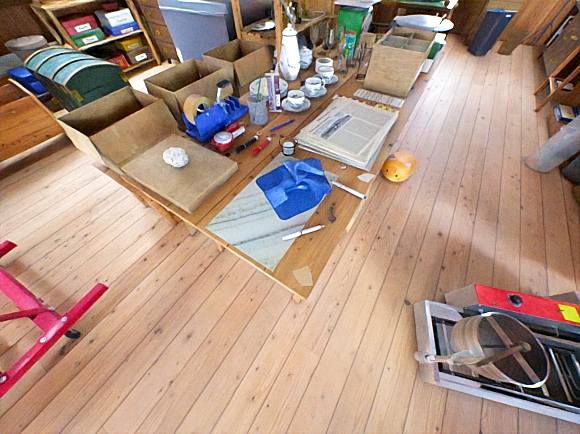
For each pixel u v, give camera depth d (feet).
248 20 6.544
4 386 2.951
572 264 4.292
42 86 7.414
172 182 2.198
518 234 4.706
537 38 10.606
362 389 3.197
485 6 10.500
